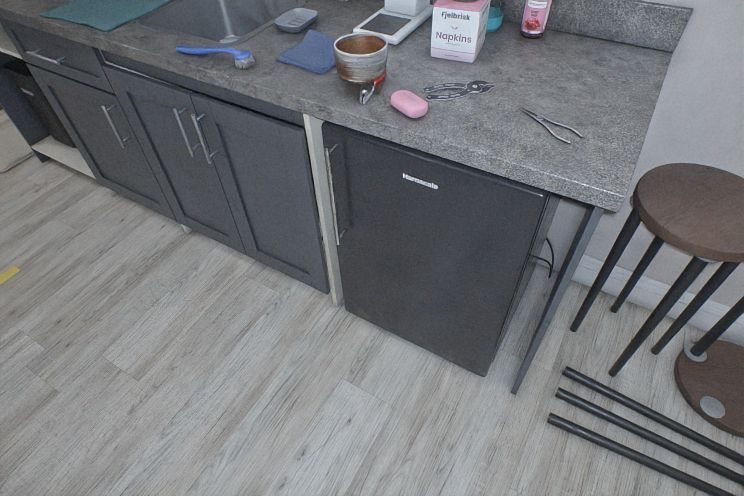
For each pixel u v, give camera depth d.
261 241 1.690
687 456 1.338
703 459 1.325
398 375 1.560
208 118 1.330
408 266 1.300
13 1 1.525
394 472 1.355
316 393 1.527
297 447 1.412
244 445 1.422
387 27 1.236
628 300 1.726
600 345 1.610
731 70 1.111
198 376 1.582
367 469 1.363
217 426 1.464
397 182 1.097
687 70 1.158
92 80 1.535
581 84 1.050
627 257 1.619
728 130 1.198
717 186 1.172
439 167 0.997
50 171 2.386
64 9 1.450
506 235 1.027
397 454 1.389
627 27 1.150
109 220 2.123
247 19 1.595
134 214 2.144
